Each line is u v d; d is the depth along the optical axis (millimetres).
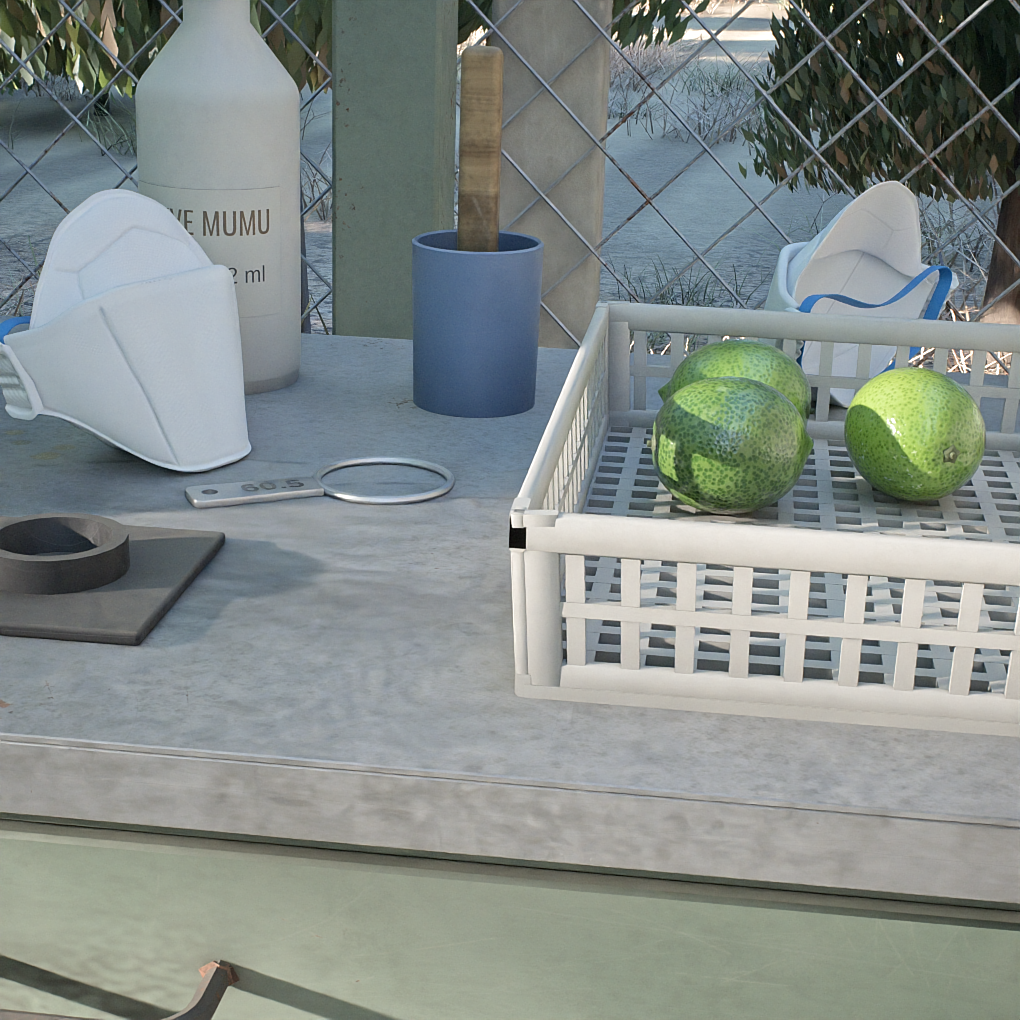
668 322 978
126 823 668
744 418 826
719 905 643
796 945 644
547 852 619
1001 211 4184
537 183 1502
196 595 757
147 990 685
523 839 618
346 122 1366
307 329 4120
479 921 658
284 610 745
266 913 668
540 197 1494
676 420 834
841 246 1069
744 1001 654
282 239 1040
